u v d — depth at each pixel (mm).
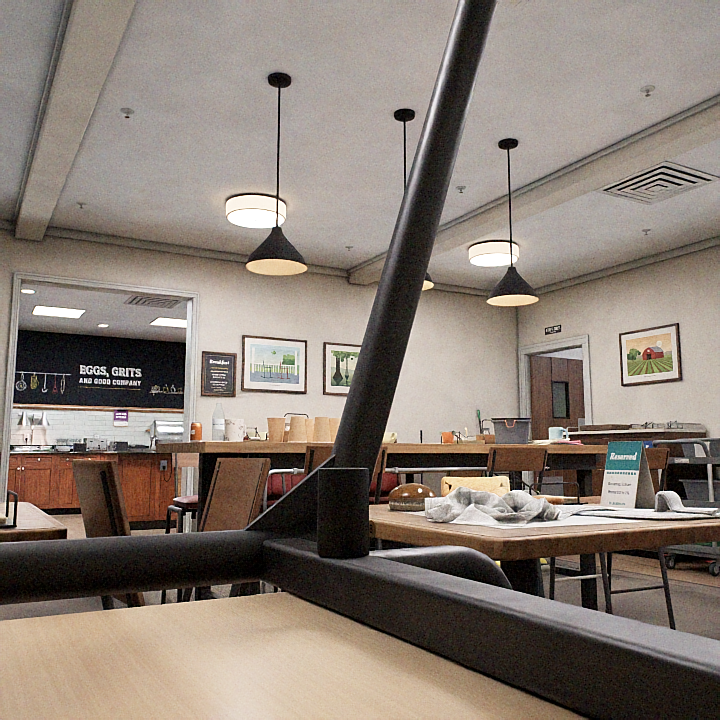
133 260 6245
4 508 1563
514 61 3423
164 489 8410
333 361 7095
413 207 405
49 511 10218
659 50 3329
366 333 390
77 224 5852
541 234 6110
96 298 8626
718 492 5323
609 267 7185
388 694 177
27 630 242
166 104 3845
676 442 5327
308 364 6968
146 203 5362
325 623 252
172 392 11826
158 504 8348
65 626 247
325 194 5174
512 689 181
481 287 8047
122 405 11405
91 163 4625
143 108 3890
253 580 335
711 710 134
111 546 303
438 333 7795
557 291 7844
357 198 5254
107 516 946
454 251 6623
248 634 237
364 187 5038
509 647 183
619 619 174
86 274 6035
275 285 6894
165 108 3890
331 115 3969
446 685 184
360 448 365
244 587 2866
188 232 6061
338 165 4655
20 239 5811
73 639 230
